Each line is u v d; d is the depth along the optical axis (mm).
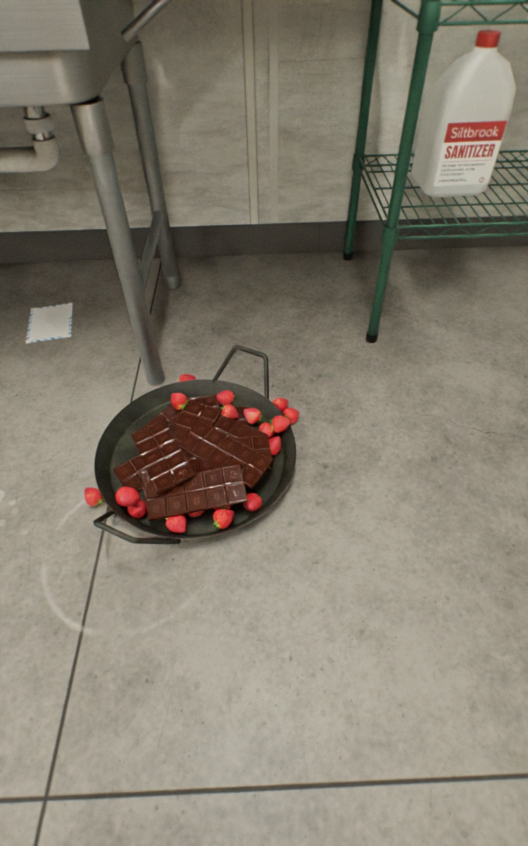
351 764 642
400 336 1254
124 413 1032
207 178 1374
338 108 1259
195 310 1347
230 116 1263
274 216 1460
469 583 806
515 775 631
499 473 956
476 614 771
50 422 1068
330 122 1282
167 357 1212
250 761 646
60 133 1278
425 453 993
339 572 823
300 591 801
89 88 700
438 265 1487
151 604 791
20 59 654
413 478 951
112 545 864
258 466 911
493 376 1146
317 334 1265
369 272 1466
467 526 878
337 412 1075
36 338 1271
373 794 620
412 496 923
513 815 604
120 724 677
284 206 1440
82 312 1349
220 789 626
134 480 936
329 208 1450
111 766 644
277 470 967
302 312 1332
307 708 686
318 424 1052
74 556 850
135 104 1074
